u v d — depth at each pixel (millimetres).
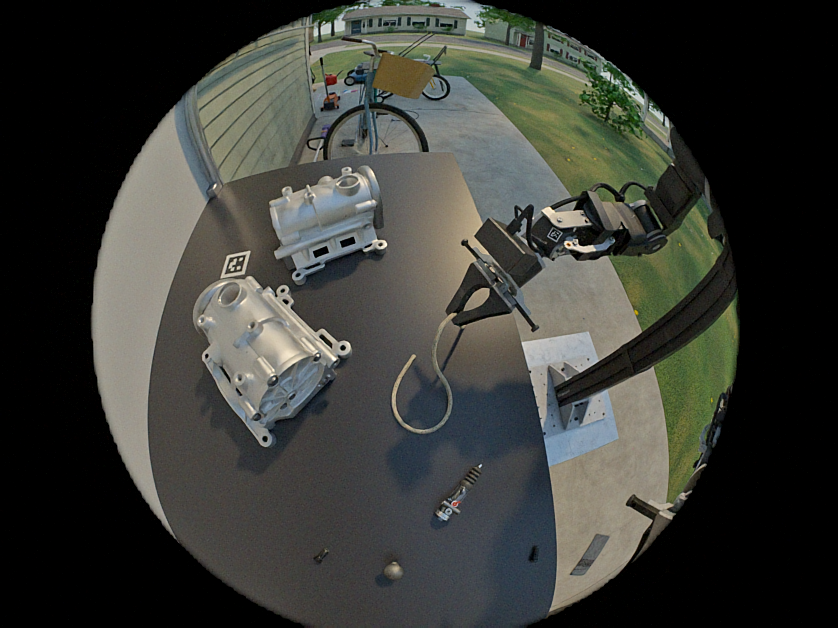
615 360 467
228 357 365
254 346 363
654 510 120
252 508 357
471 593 302
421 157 810
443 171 774
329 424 442
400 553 345
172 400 428
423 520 375
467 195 722
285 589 277
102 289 251
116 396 282
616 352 454
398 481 405
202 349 488
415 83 1012
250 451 407
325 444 426
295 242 528
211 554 273
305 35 1308
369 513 377
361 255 608
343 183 532
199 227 660
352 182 536
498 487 402
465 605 287
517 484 403
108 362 272
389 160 795
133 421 331
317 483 394
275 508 364
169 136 384
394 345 514
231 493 364
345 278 578
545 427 655
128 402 331
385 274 586
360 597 293
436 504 388
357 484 399
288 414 412
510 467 417
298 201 506
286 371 363
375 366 494
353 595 294
